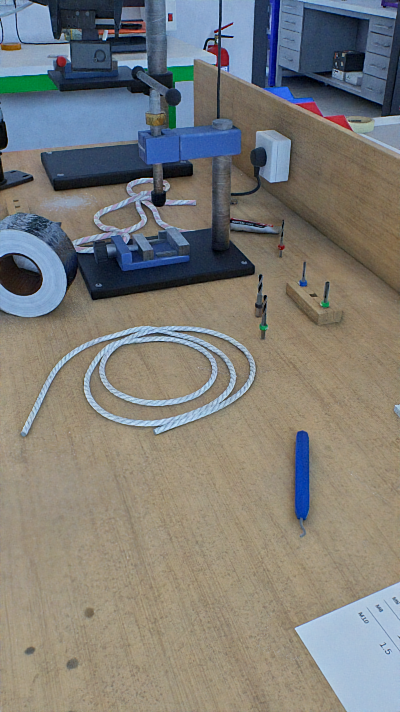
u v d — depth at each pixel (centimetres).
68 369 84.3
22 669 50.0
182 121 388.5
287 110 126.5
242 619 53.6
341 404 78.1
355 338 90.8
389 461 69.7
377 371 84.0
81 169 146.0
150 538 60.8
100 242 104.6
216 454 70.6
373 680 49.2
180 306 98.6
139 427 74.5
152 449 71.3
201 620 53.6
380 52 494.9
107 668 50.1
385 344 89.5
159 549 59.7
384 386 81.2
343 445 71.9
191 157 99.9
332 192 115.9
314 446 71.7
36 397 79.2
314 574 57.4
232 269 105.7
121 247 105.0
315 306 94.5
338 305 98.9
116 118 374.5
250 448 71.4
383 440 72.6
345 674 49.6
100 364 84.2
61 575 57.3
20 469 68.6
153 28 139.6
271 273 108.2
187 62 297.7
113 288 100.1
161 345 89.3
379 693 48.4
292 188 130.6
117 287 100.3
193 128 100.8
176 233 109.9
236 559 58.8
